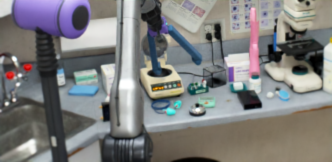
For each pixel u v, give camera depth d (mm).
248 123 3673
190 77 3332
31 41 3339
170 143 3626
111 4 3358
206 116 2921
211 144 3670
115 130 2120
